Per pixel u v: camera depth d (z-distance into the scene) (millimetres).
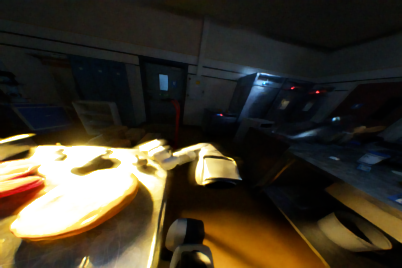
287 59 2716
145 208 289
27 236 190
